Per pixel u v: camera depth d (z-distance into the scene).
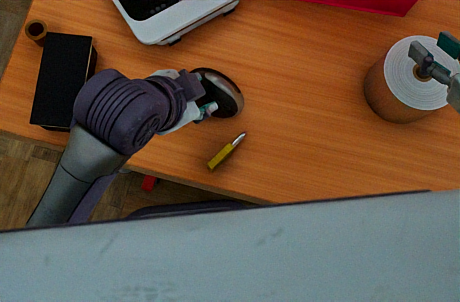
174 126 0.518
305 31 0.783
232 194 0.761
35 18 0.763
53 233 0.120
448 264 0.117
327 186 0.731
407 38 0.693
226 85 0.701
